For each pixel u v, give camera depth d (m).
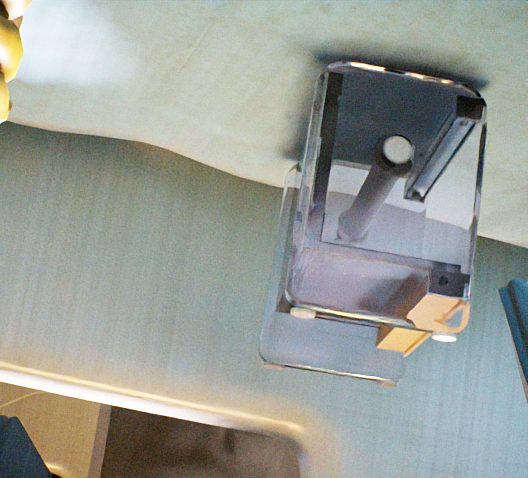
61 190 0.542
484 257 0.604
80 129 0.487
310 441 0.557
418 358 0.578
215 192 0.566
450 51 0.366
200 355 0.543
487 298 0.599
